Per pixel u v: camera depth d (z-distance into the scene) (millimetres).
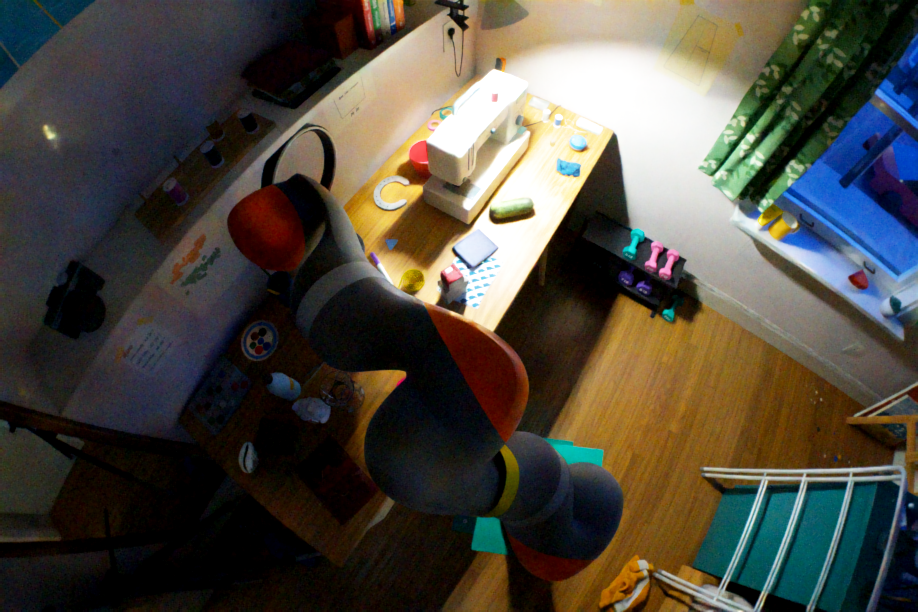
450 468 379
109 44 387
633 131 1413
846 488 857
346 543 824
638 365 1810
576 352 1831
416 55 1166
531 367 1795
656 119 1309
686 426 1684
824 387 1758
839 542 755
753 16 813
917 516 668
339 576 1358
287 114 666
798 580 810
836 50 670
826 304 1432
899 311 1157
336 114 1000
